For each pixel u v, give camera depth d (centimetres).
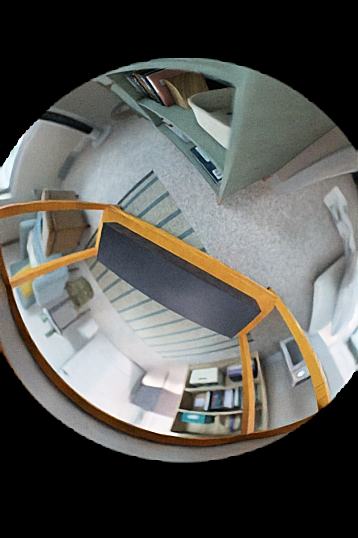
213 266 52.2
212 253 66.0
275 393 37.7
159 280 48.7
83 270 101.0
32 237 54.0
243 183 33.0
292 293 59.6
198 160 39.5
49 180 59.5
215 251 65.3
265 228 55.0
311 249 48.9
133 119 46.3
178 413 46.9
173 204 62.6
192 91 9.3
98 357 105.0
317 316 47.0
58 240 57.8
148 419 95.1
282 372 53.5
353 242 27.4
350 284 20.6
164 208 64.3
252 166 19.4
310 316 58.9
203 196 58.2
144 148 55.0
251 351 81.6
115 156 60.0
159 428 69.6
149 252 46.1
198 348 92.0
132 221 55.0
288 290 60.0
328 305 40.1
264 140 9.1
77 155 62.3
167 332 93.3
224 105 12.6
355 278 18.3
